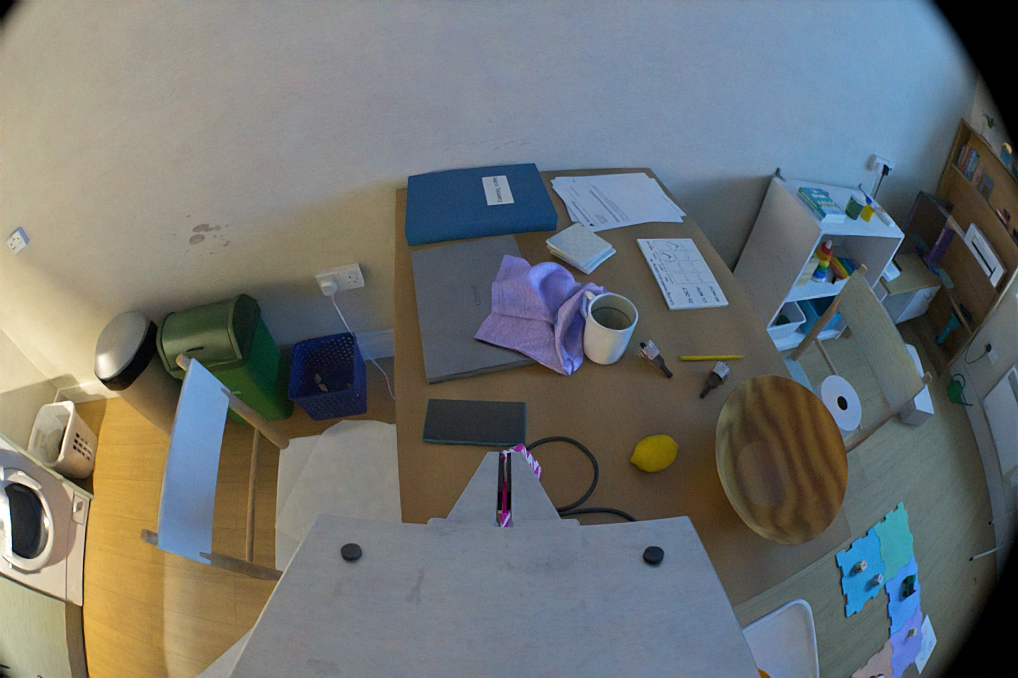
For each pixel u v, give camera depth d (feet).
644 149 3.375
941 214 3.034
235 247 3.645
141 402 3.676
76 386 4.849
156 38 1.716
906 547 2.598
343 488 2.832
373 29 2.274
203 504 1.877
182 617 3.199
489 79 2.754
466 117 3.016
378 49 2.419
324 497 2.791
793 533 1.325
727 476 1.663
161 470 4.438
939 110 1.934
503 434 1.983
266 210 3.395
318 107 2.716
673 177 3.649
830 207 2.986
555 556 0.328
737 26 2.200
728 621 0.220
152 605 3.216
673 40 2.433
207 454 2.053
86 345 4.201
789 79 2.545
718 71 2.630
